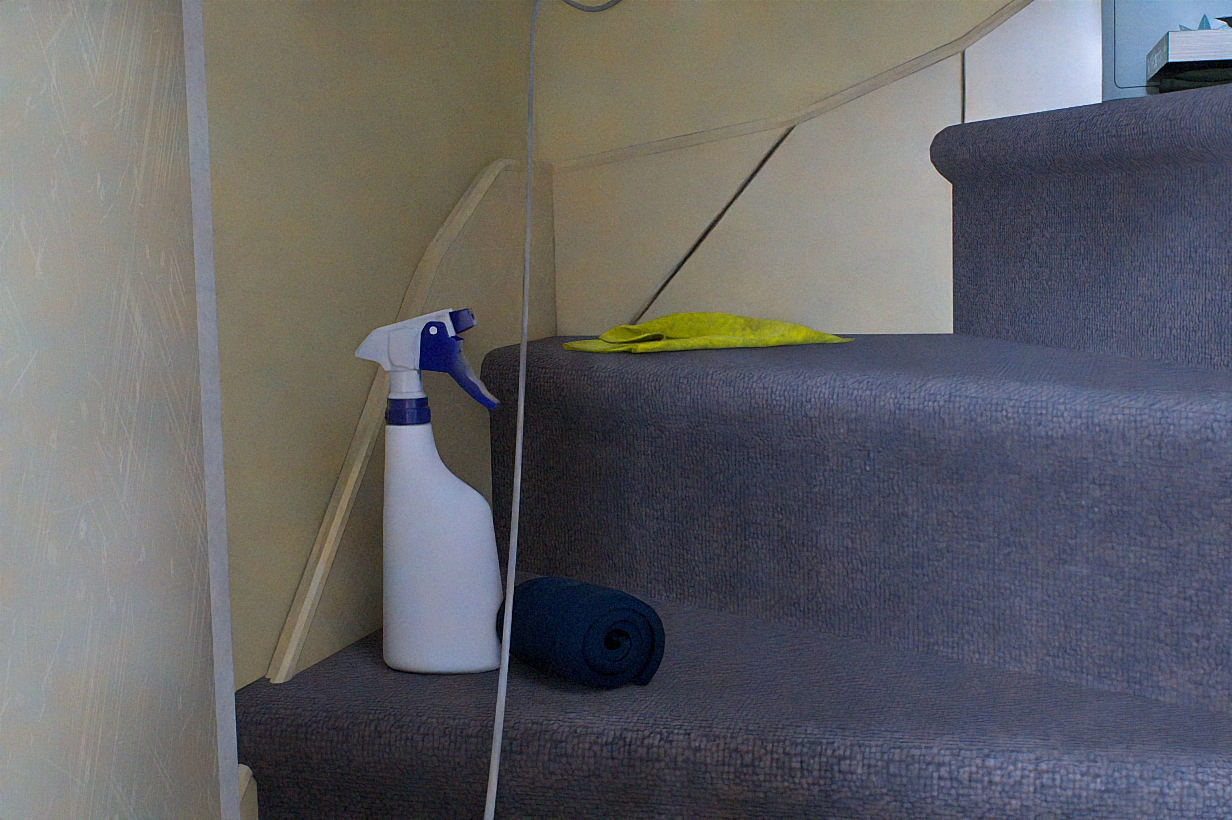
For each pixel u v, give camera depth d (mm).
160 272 900
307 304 1417
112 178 795
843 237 1852
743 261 1884
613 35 1919
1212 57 1401
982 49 1793
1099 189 1511
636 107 1920
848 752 1161
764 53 1876
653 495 1586
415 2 1624
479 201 1713
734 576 1520
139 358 842
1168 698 1218
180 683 921
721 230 1887
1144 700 1225
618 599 1269
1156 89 1649
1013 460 1290
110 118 794
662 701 1252
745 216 1879
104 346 768
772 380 1457
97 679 736
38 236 664
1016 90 1788
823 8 1854
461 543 1326
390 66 1571
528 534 1724
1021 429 1267
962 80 1806
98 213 765
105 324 771
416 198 1629
